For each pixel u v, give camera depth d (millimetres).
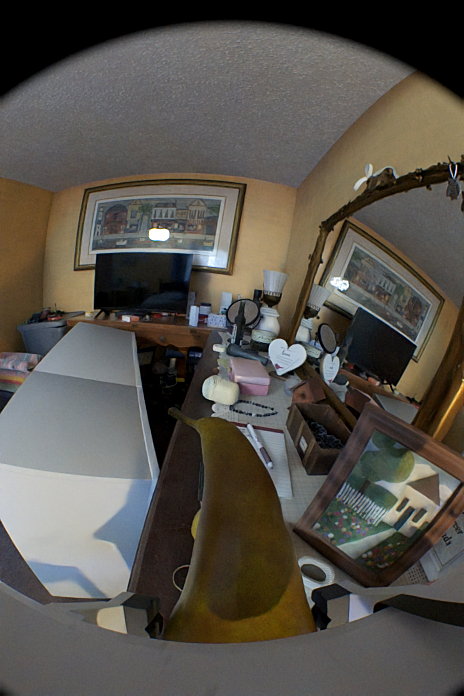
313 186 981
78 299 1717
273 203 1397
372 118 272
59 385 508
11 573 487
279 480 366
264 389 646
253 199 1385
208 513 72
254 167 1099
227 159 1020
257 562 57
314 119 458
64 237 1427
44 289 1634
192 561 66
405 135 200
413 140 187
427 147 162
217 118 561
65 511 332
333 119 415
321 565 200
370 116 273
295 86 254
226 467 80
